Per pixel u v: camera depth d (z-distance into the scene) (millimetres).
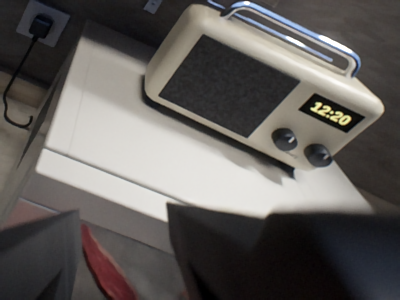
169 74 443
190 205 85
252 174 448
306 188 475
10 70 742
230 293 53
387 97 712
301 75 420
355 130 438
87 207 330
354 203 498
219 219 65
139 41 699
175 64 437
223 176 419
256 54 417
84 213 333
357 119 430
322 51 680
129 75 525
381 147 763
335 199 485
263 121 448
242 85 431
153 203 340
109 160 360
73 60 496
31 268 62
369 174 795
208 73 431
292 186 464
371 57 679
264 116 444
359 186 812
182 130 463
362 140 760
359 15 645
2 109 719
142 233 339
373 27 653
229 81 432
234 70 425
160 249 347
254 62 417
